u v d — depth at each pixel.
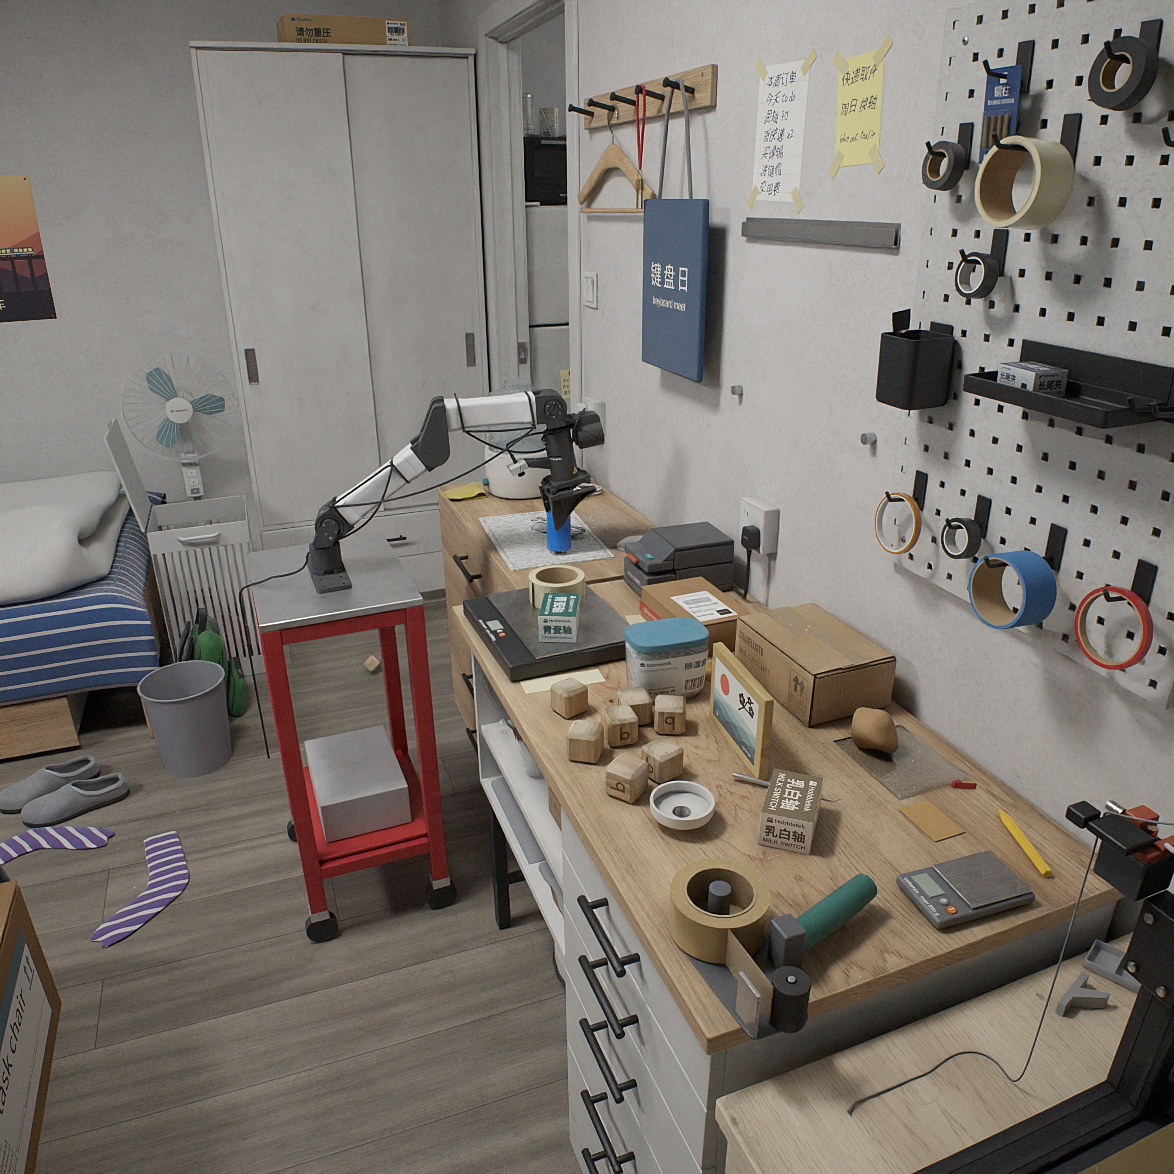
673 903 0.916
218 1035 1.746
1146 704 0.975
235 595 2.989
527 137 3.232
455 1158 1.517
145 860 2.223
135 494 2.841
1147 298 0.879
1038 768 1.139
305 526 3.324
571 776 1.207
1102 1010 0.910
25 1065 1.533
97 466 3.487
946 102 1.083
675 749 1.185
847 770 1.213
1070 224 0.949
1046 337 1.004
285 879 2.165
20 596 2.476
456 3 3.091
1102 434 0.955
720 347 1.745
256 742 2.719
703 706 1.370
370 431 3.288
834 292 1.387
